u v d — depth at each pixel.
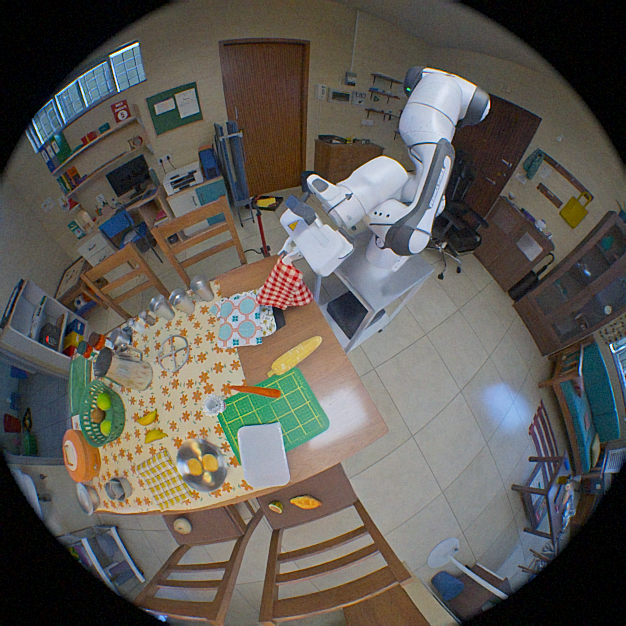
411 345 1.405
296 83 1.188
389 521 0.748
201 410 0.471
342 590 0.151
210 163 1.366
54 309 0.803
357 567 0.542
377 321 1.248
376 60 0.974
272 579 0.207
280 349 0.585
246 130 1.527
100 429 0.348
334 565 0.254
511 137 0.877
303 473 0.409
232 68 0.793
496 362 1.332
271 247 1.850
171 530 0.370
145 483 0.306
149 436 0.377
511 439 0.944
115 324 1.324
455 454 0.965
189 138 1.244
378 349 1.381
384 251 0.683
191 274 1.652
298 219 0.370
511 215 1.306
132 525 0.455
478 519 0.614
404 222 0.293
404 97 1.528
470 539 0.517
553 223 0.952
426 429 1.083
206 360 0.549
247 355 0.569
